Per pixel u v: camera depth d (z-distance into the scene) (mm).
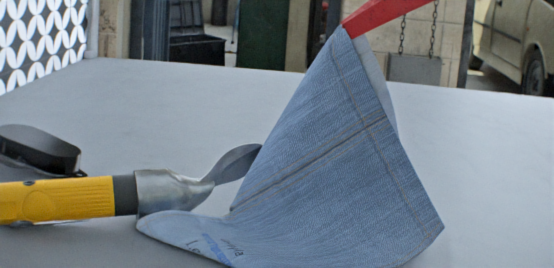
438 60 2734
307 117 663
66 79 1360
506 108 1403
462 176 934
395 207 680
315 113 660
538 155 1067
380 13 635
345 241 674
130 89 1309
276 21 4760
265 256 621
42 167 801
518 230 755
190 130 1059
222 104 1241
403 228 676
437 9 2794
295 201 685
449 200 837
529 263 670
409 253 660
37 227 669
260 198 693
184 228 654
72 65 1508
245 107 1232
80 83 1332
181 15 6148
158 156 923
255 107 1237
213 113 1173
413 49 2838
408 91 1491
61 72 1425
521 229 758
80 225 684
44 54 1373
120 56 2976
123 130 1032
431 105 1369
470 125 1229
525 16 5458
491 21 6457
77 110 1128
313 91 658
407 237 672
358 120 663
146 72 1483
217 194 802
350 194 679
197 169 883
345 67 651
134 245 651
